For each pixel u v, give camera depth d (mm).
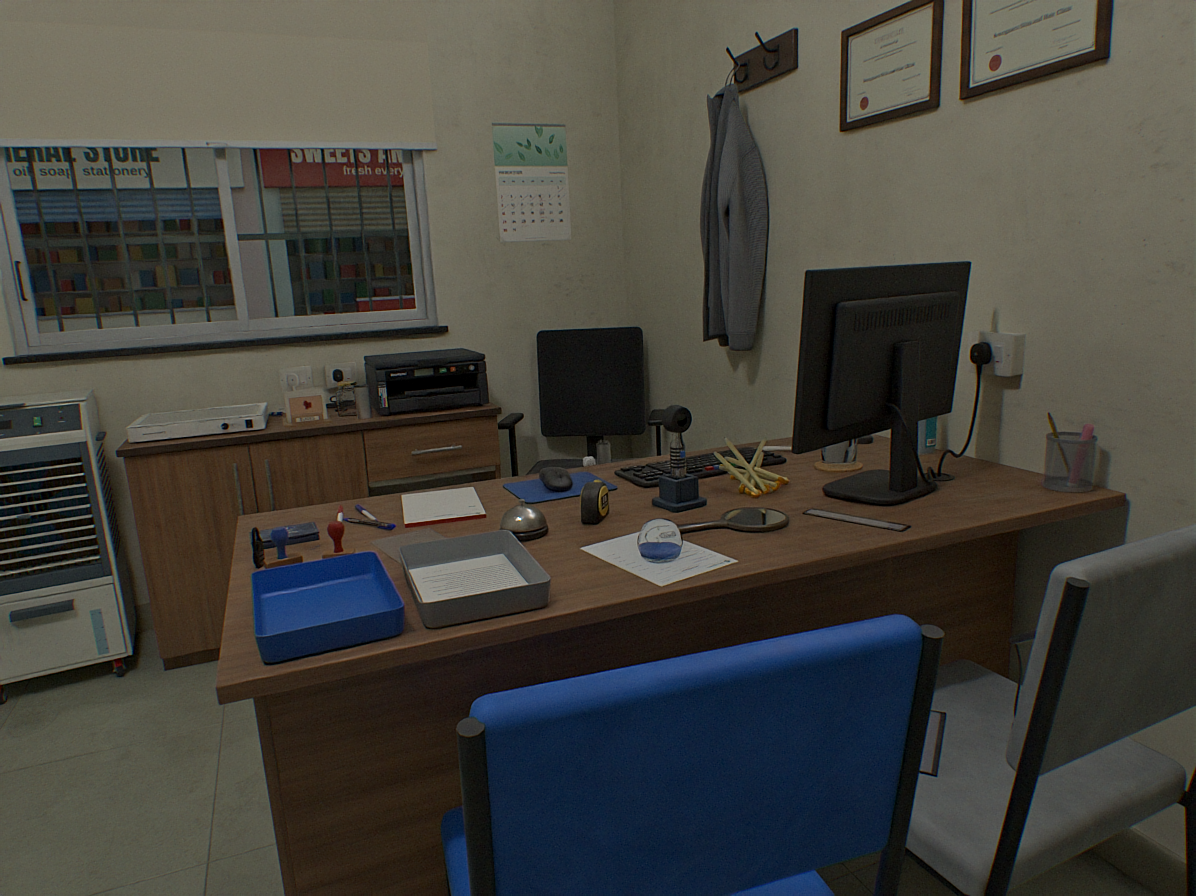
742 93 2387
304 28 2707
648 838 691
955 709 1305
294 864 1170
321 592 1144
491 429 2776
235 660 949
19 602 2348
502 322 3177
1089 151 1421
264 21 2658
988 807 1068
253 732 2176
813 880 958
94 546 2429
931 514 1359
